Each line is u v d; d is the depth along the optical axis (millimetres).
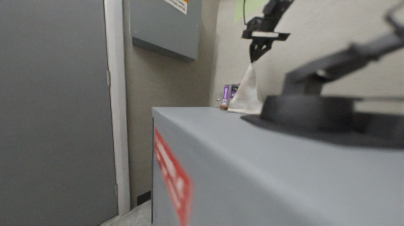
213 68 756
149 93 538
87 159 440
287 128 148
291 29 381
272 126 155
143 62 494
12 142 322
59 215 421
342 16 289
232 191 73
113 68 424
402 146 104
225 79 660
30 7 297
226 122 195
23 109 323
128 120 503
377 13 247
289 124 163
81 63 377
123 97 462
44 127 354
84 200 461
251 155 79
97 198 490
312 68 147
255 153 83
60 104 366
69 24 344
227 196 80
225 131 137
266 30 277
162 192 278
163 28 442
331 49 306
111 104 451
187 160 140
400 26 104
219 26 695
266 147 95
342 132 142
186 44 520
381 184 56
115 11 394
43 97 341
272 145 100
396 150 105
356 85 273
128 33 439
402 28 103
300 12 360
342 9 288
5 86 298
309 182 55
